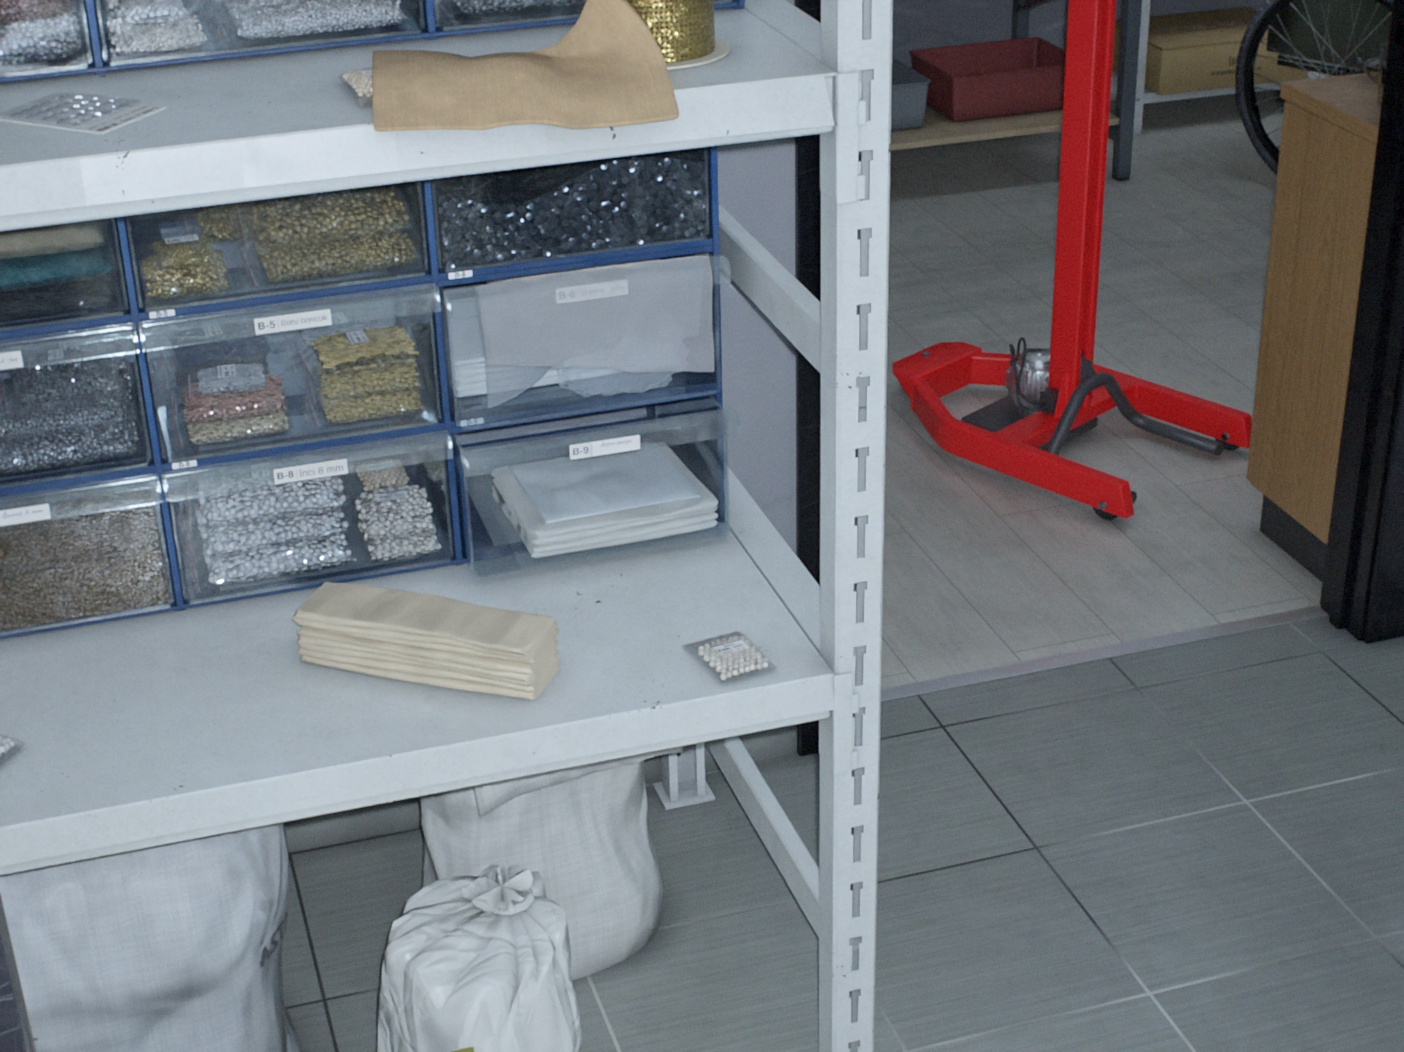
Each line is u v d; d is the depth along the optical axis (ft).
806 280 9.661
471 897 8.064
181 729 7.371
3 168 5.948
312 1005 9.192
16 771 7.155
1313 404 12.109
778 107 6.536
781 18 7.246
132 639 7.941
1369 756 10.719
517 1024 7.756
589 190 7.888
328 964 9.442
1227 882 9.818
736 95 6.508
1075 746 10.873
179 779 7.091
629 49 6.596
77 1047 7.830
